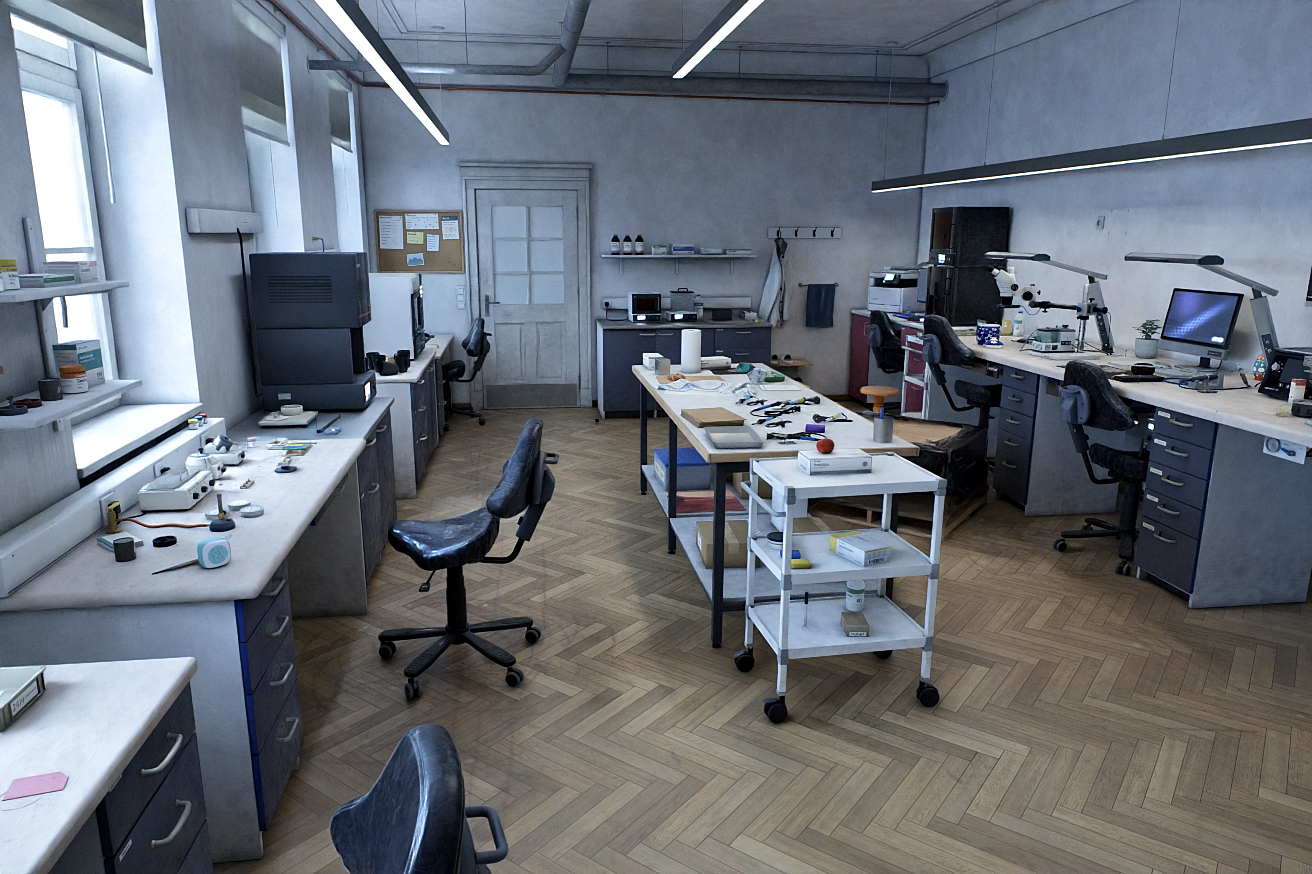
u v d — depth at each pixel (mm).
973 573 4545
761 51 8142
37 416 2168
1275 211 4717
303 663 3578
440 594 4264
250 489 3107
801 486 3019
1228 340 4781
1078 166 5211
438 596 4240
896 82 8221
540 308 8576
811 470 3149
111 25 3174
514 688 3386
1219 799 2731
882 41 7759
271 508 2894
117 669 1868
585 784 2797
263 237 5716
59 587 2247
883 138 8665
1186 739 3055
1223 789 2781
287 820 2622
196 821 1951
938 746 3010
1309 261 4523
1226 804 2707
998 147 7410
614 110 8261
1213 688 3399
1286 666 3574
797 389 4863
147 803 1708
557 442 7365
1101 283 6146
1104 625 3945
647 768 2882
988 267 5934
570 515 5462
